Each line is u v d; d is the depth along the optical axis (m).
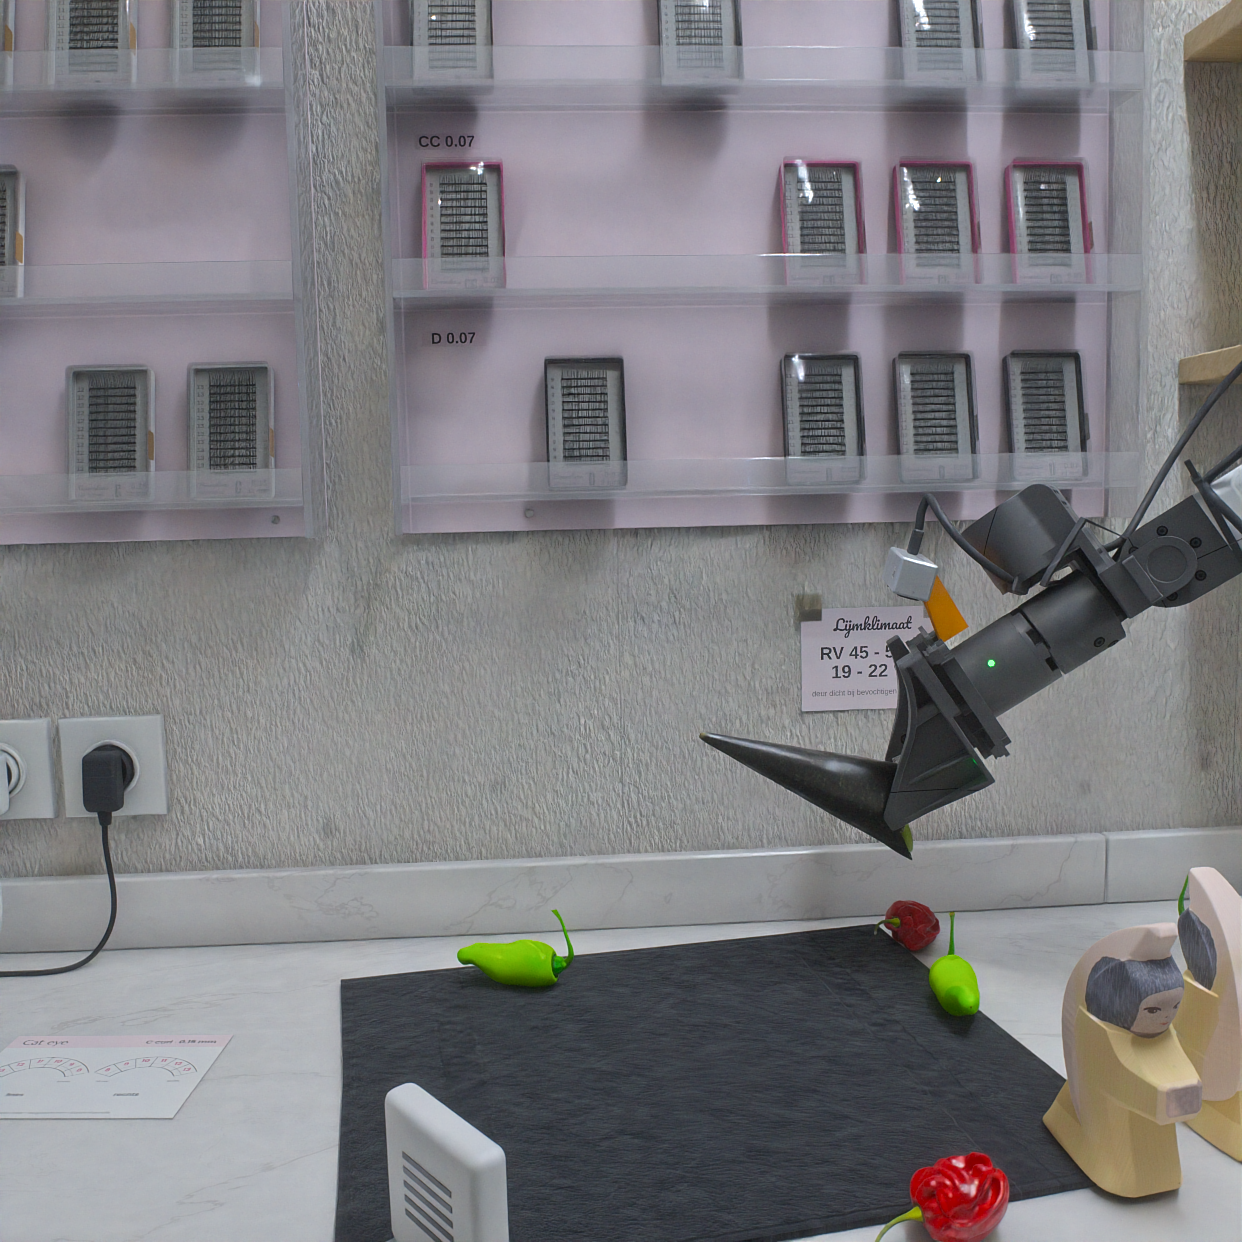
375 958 0.885
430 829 0.932
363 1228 0.544
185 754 0.912
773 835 0.951
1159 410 0.935
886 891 0.946
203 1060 0.721
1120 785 0.967
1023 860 0.951
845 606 0.935
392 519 0.904
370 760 0.923
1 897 0.884
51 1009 0.802
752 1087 0.668
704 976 0.828
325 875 0.914
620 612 0.923
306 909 0.916
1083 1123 0.578
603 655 0.926
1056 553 0.758
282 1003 0.807
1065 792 0.964
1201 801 0.973
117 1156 0.615
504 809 0.934
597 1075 0.688
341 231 0.878
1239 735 0.969
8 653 0.895
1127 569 0.720
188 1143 0.627
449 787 0.929
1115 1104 0.556
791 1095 0.658
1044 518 0.766
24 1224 0.555
